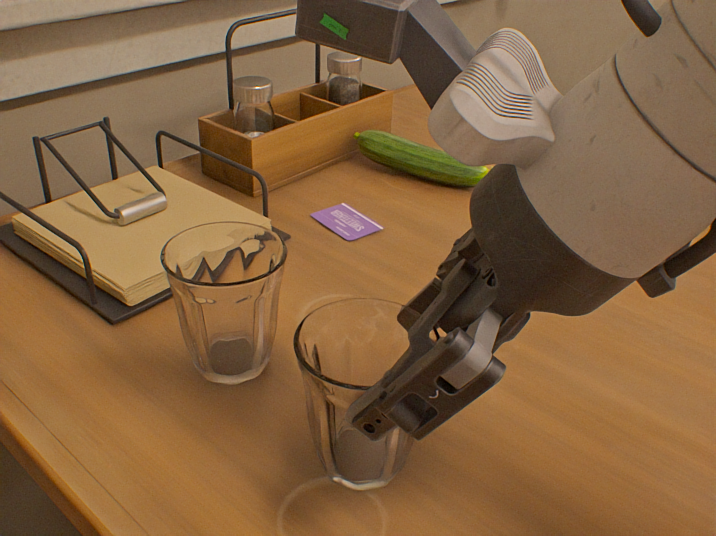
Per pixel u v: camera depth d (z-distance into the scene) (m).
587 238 0.272
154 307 0.566
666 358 0.536
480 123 0.255
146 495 0.412
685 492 0.429
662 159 0.248
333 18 0.277
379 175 0.787
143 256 0.585
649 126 0.247
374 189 0.757
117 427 0.456
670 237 0.268
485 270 0.319
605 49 1.623
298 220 0.694
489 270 0.312
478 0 1.206
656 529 0.405
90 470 0.426
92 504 0.407
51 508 0.954
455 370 0.289
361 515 0.406
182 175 0.769
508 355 0.532
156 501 0.409
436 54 0.280
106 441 0.446
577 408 0.487
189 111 0.871
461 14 1.187
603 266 0.279
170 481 0.422
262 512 0.406
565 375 0.515
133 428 0.456
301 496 0.416
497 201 0.295
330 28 0.280
